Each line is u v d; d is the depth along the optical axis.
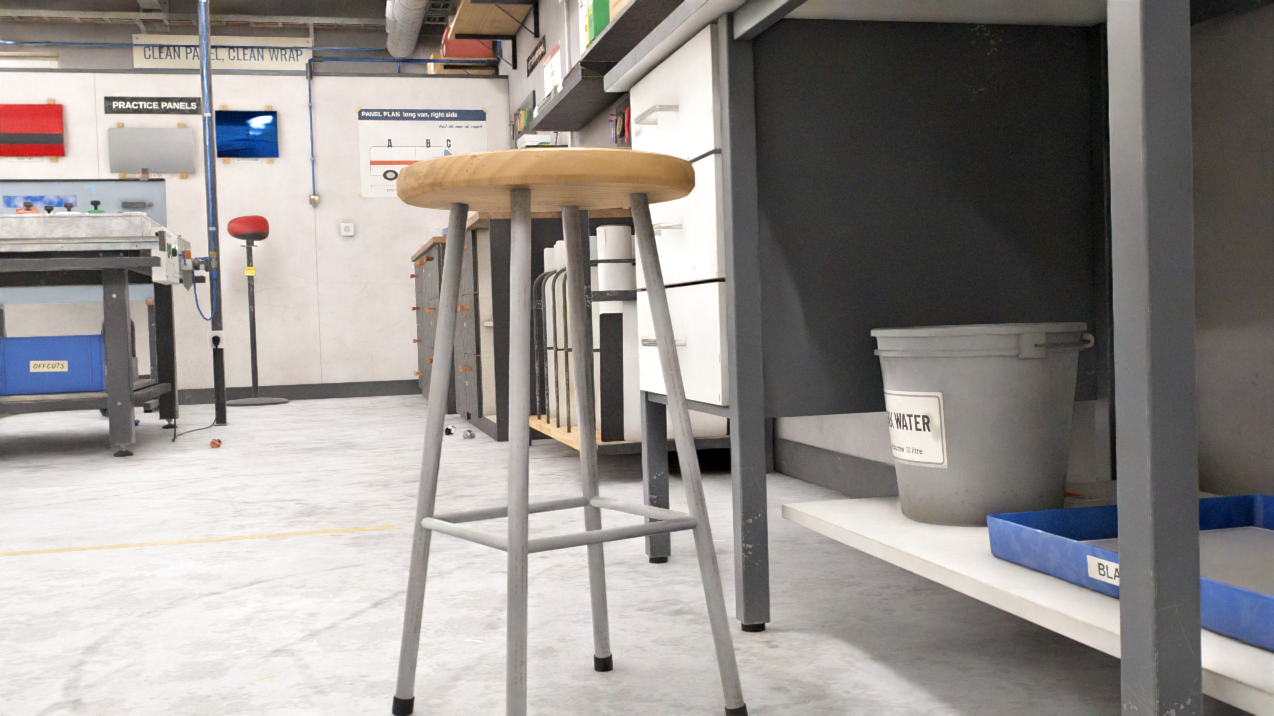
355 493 3.370
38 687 1.592
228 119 7.882
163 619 1.950
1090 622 1.041
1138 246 0.860
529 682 1.542
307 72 7.972
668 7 3.792
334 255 8.098
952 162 1.832
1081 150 1.883
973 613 1.816
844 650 1.640
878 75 1.801
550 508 1.508
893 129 1.808
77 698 1.537
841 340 1.797
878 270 1.808
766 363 1.770
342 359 8.125
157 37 11.445
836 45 1.784
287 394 8.042
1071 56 1.875
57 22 11.255
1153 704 0.865
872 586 2.017
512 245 1.265
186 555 2.509
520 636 1.214
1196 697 0.871
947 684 1.476
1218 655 0.931
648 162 1.258
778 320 1.773
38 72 7.653
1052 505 1.527
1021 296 1.864
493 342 4.712
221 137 7.873
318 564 2.365
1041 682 1.472
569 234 1.476
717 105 1.760
